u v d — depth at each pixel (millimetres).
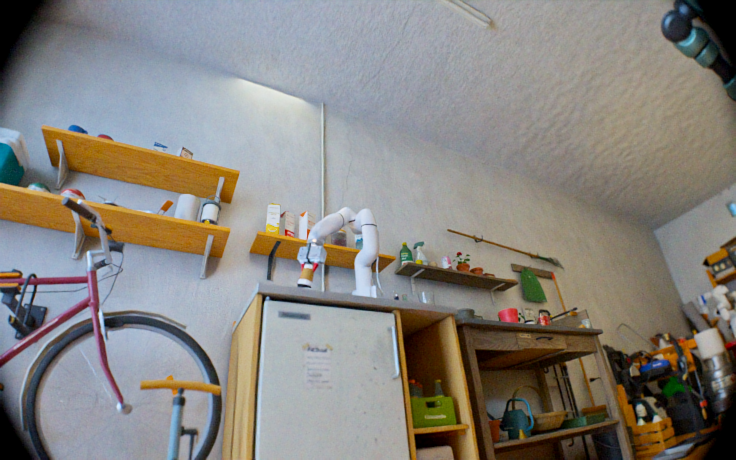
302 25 2336
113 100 2002
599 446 2131
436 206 2959
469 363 1583
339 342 1307
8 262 1349
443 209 2984
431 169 3191
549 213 3817
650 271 4574
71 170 1688
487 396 2234
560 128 3319
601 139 3475
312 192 2393
